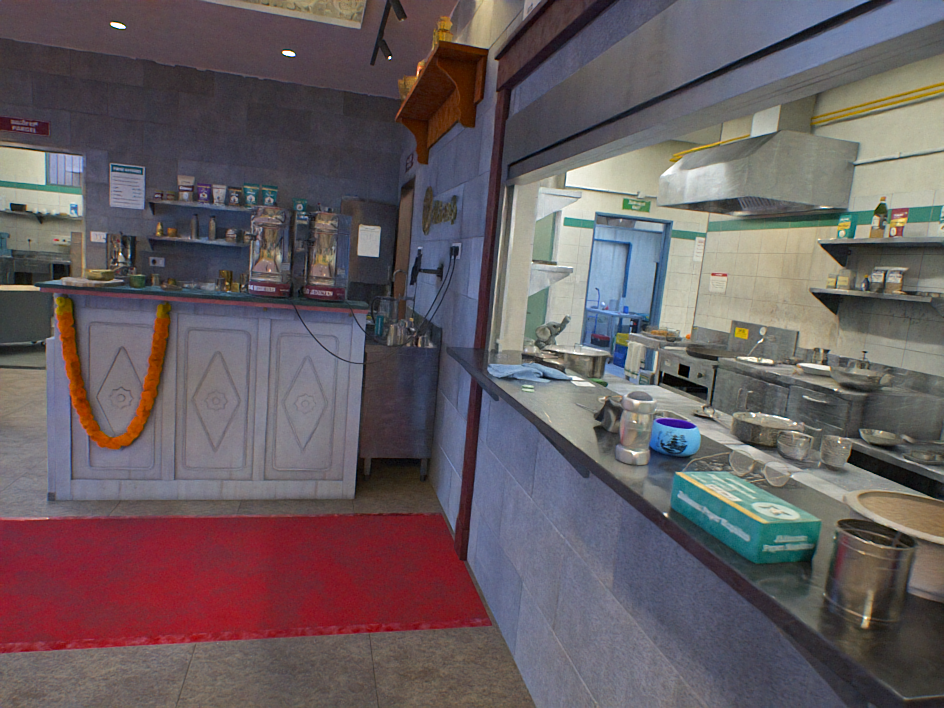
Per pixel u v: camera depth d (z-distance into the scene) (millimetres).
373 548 2963
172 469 3284
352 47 4915
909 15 815
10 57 5524
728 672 1112
